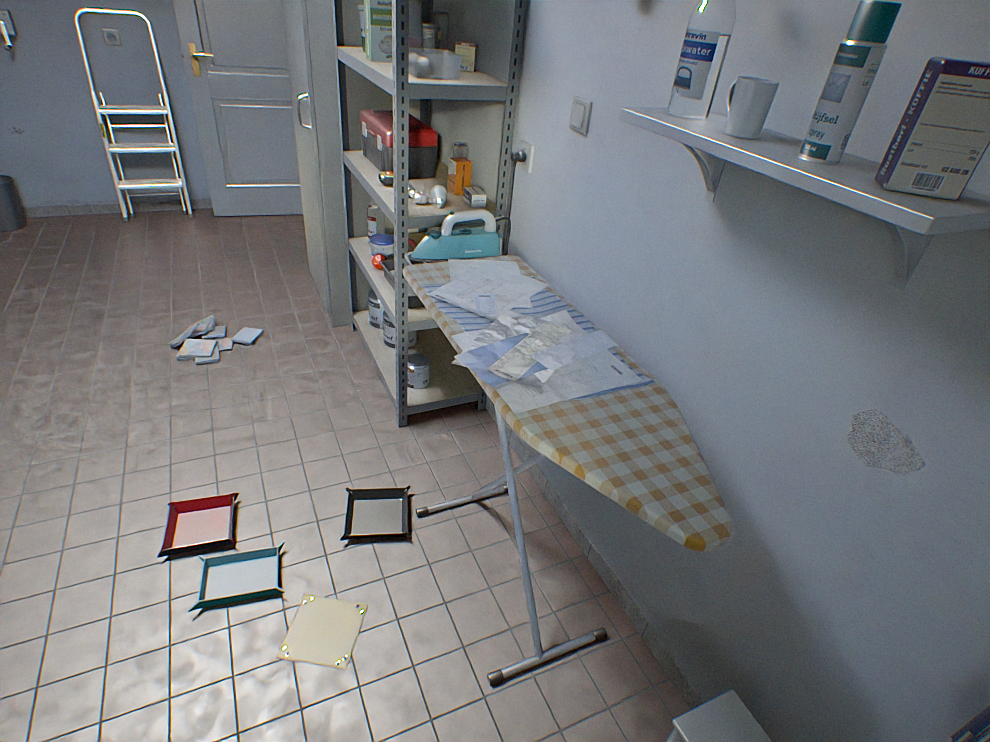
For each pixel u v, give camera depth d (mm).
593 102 1493
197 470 2096
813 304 1019
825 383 1023
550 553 1927
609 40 1396
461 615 1711
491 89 1779
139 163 3929
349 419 2407
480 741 1432
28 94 3496
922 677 952
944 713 929
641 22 1287
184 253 3584
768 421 1152
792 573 1162
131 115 3764
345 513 1991
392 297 2275
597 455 1043
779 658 1232
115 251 3523
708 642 1438
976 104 662
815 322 1021
